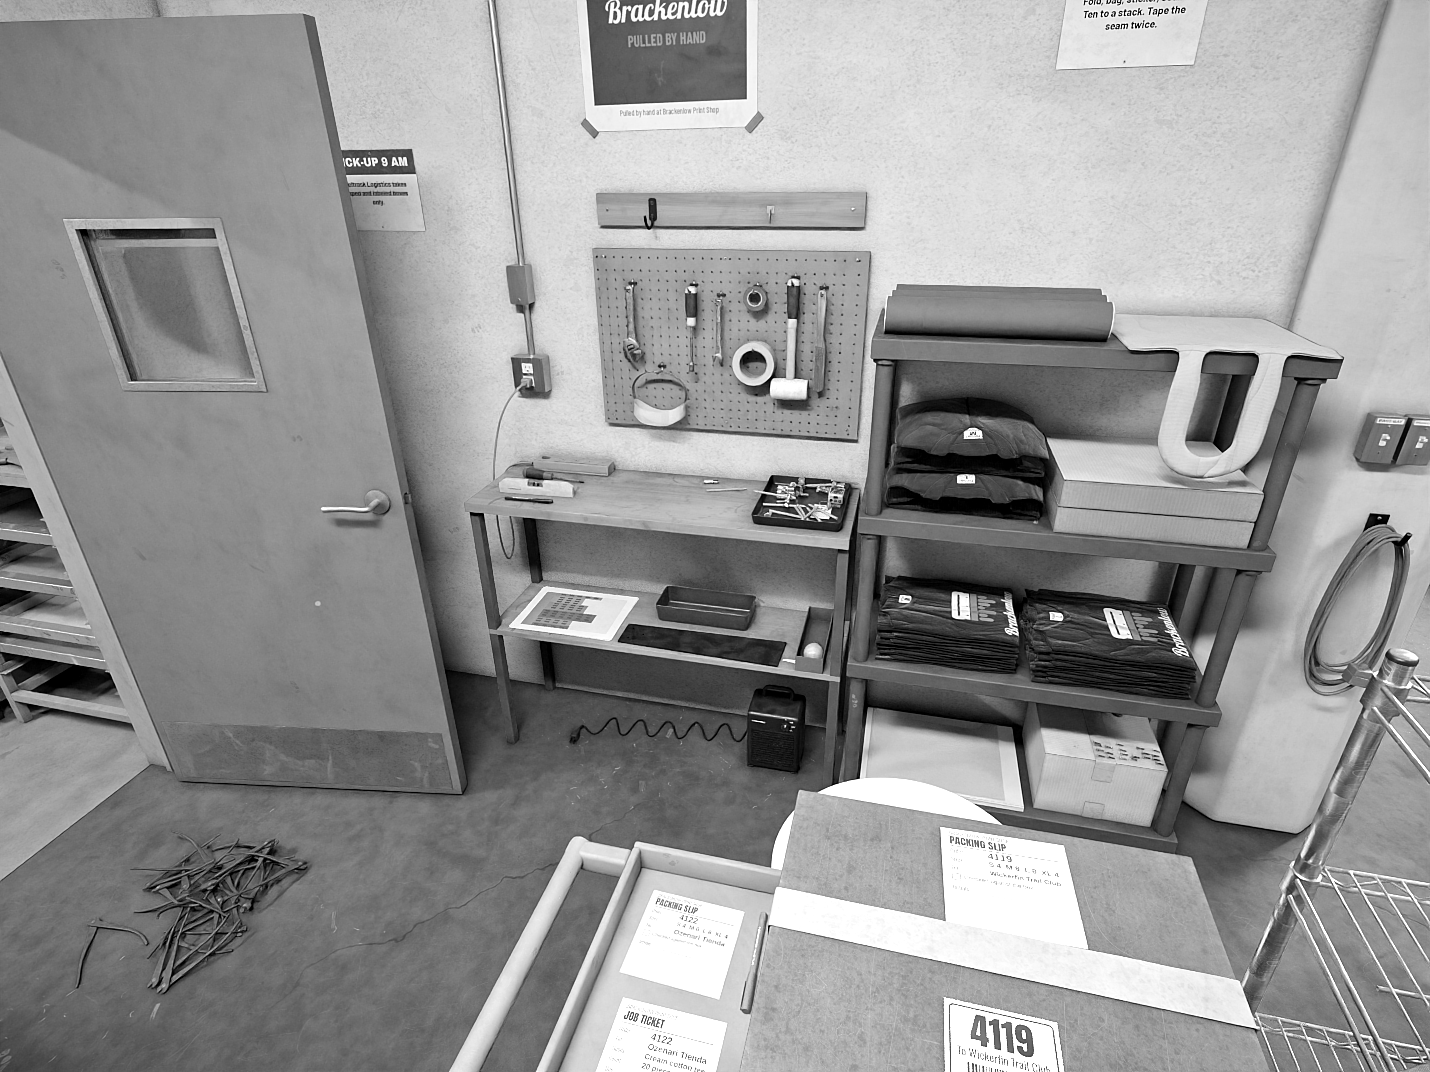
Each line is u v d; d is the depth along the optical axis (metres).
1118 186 1.800
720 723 2.704
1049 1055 0.693
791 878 0.869
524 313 2.282
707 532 2.062
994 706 2.476
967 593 2.175
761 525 2.053
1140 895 0.844
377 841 2.250
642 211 2.072
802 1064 0.690
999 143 1.822
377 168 2.220
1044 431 2.076
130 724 2.734
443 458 2.594
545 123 2.056
